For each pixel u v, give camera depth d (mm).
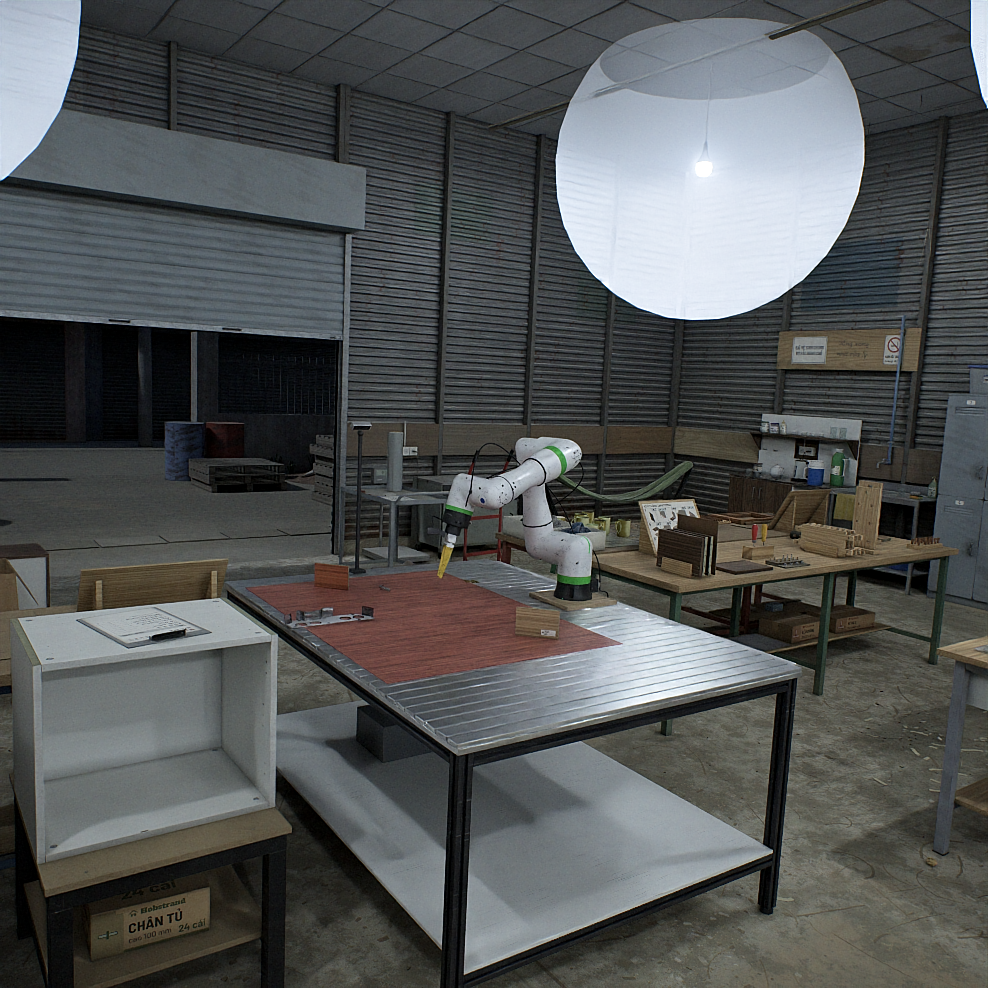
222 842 2275
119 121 6582
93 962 2275
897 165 8474
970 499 7457
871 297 8743
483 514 8626
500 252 9187
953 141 8009
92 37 6793
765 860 2887
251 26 6676
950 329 8108
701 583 4334
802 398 9434
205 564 2955
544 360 9698
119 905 2307
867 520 5392
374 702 2508
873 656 5930
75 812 2357
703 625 6519
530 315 9436
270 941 2393
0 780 3610
